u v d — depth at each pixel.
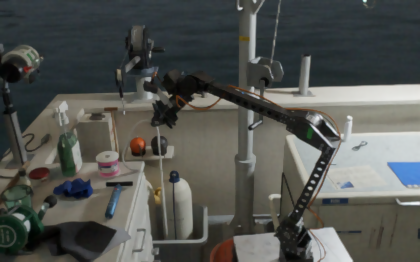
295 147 2.095
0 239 1.058
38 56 1.562
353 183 1.784
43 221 1.237
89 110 2.245
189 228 2.131
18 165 1.671
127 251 1.180
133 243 1.273
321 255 1.480
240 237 1.577
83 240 1.150
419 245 1.822
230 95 1.327
